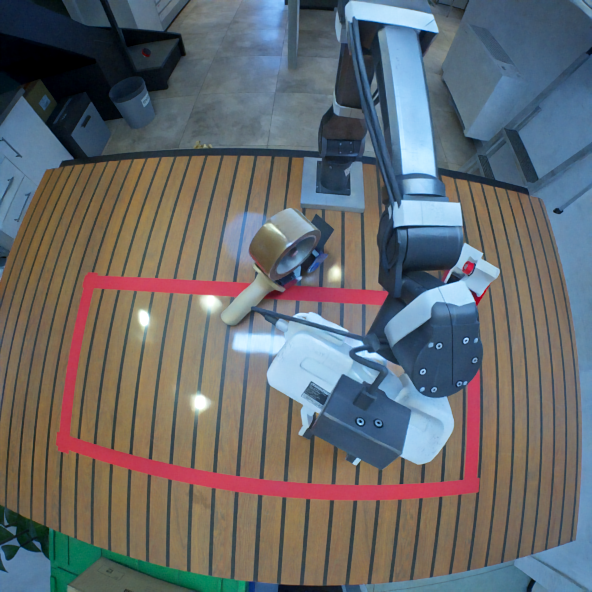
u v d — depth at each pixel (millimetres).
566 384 511
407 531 429
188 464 463
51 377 498
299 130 1739
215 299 559
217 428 486
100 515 419
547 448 468
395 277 225
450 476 460
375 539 425
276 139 1709
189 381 510
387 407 212
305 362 287
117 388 500
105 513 421
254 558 411
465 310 175
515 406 499
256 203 626
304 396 290
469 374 190
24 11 718
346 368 271
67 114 1299
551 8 828
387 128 221
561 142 1009
